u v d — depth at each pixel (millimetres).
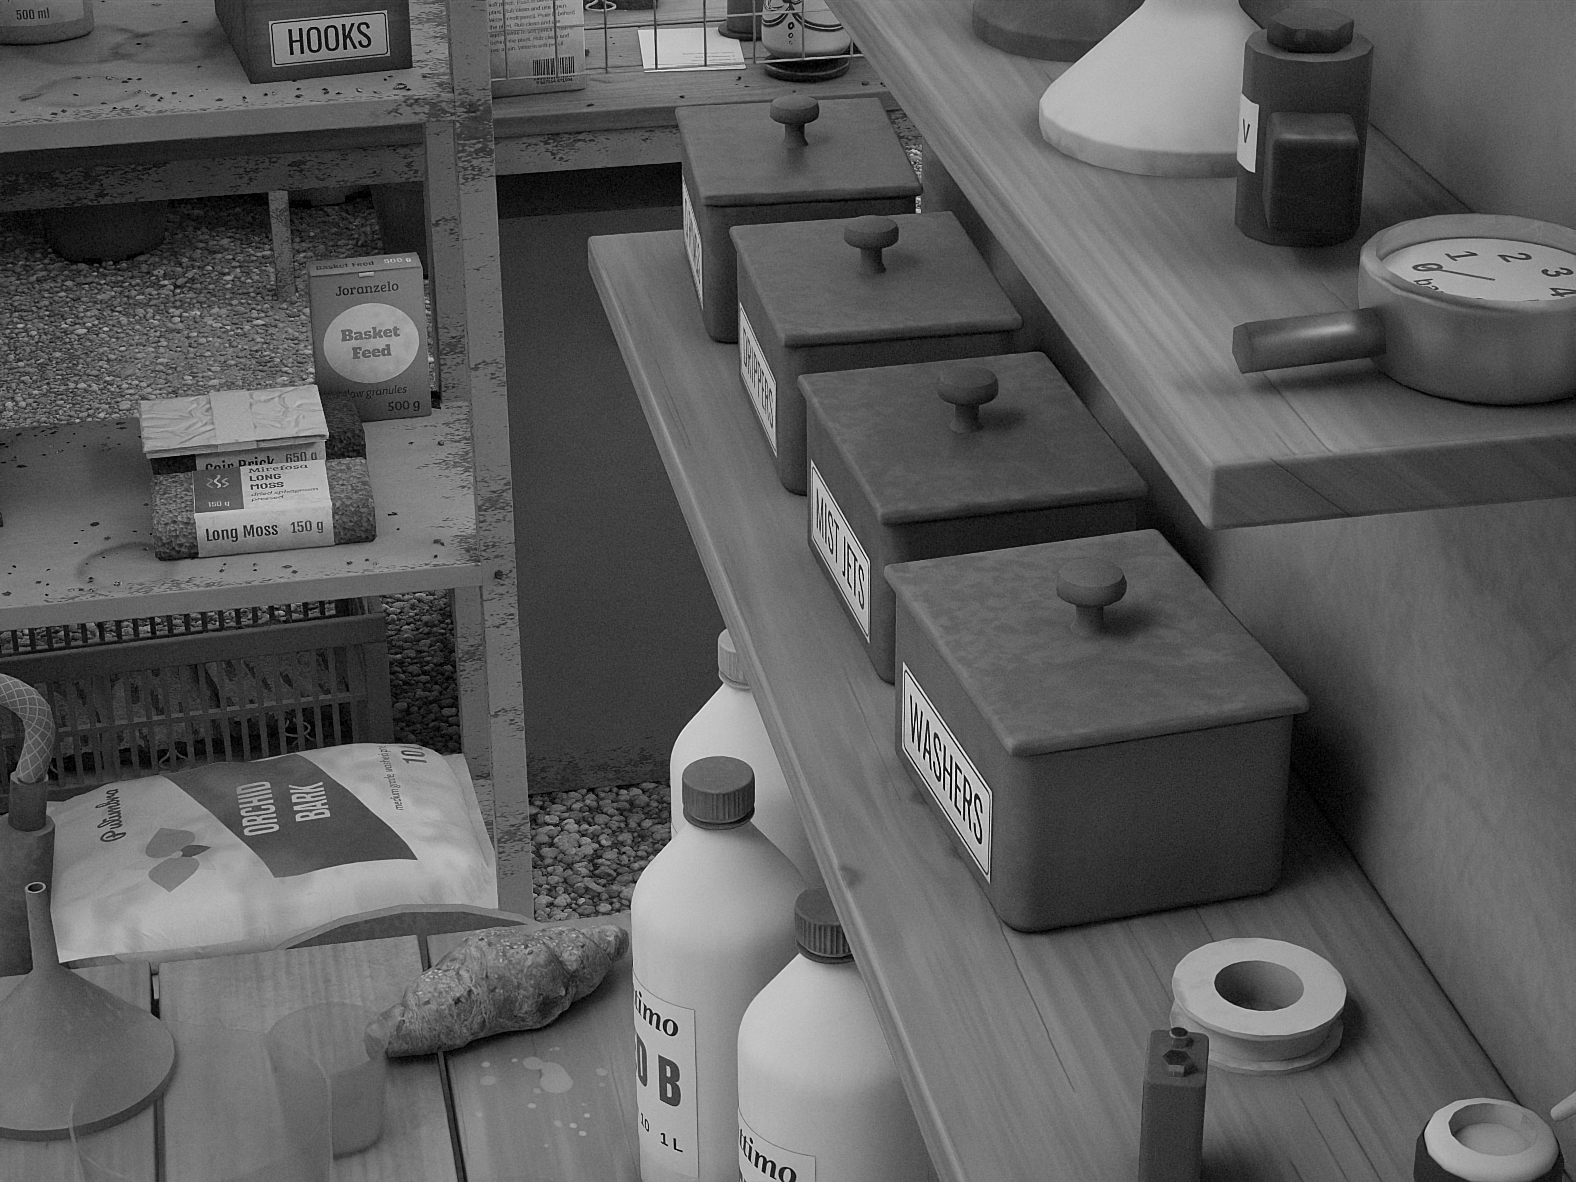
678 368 1449
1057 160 953
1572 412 781
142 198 3062
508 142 3110
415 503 2927
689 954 1458
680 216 3302
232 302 4945
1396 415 780
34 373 4707
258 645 3526
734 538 1288
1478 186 908
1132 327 833
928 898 1044
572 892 3406
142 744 3636
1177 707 1004
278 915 3007
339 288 3025
